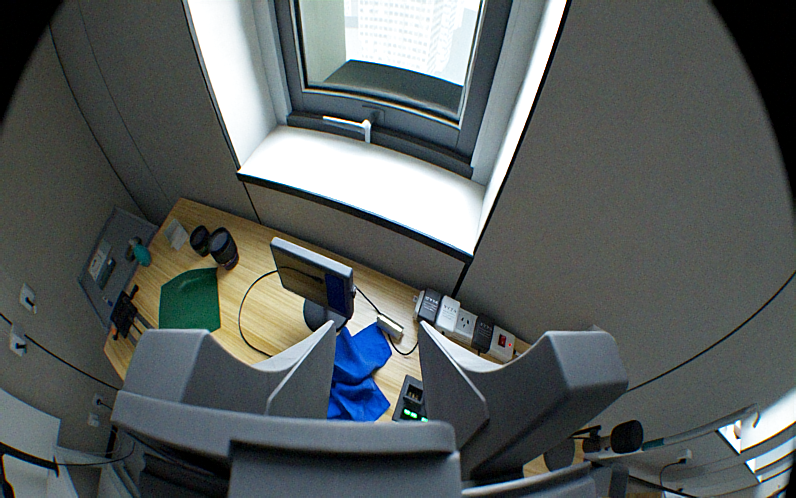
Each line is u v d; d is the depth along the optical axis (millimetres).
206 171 623
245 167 584
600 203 284
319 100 574
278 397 68
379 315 612
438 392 110
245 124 531
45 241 445
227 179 624
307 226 675
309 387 99
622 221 278
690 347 316
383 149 605
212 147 527
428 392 129
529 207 365
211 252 592
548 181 313
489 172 541
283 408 71
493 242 461
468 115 477
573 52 162
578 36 143
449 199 555
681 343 331
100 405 1052
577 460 536
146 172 746
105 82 311
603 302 416
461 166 565
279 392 68
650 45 85
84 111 417
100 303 711
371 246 637
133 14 156
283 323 630
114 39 187
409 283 696
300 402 87
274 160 590
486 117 441
